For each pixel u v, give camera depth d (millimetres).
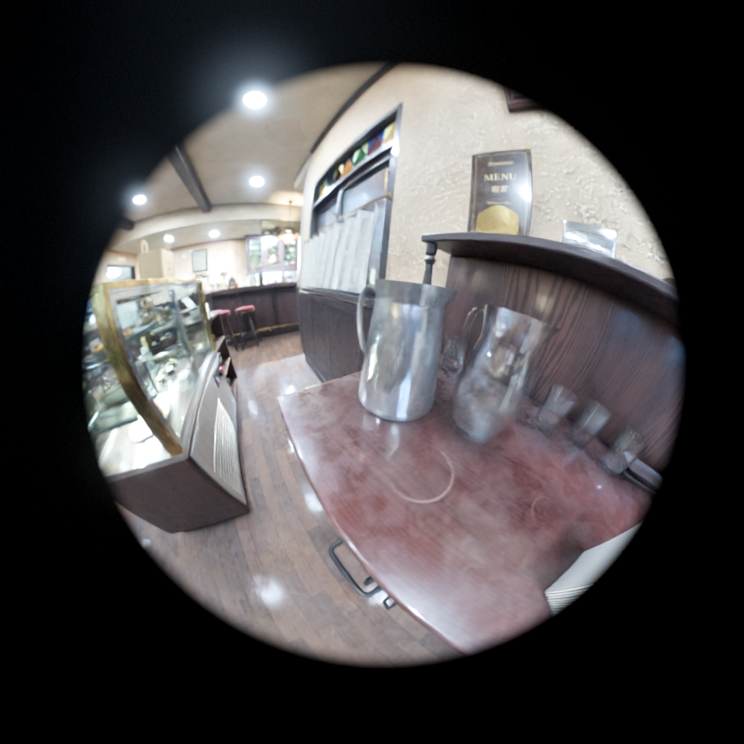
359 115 373
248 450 901
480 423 258
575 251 117
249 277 3254
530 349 309
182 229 1122
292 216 2250
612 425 158
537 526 96
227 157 520
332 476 166
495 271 323
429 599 57
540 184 164
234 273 2943
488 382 386
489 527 112
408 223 494
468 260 365
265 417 1207
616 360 150
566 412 254
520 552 78
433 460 196
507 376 368
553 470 157
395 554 97
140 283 152
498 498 140
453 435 235
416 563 89
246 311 2063
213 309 1966
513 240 183
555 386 273
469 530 113
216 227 1638
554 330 255
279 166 990
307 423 232
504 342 356
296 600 247
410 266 552
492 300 353
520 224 197
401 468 184
